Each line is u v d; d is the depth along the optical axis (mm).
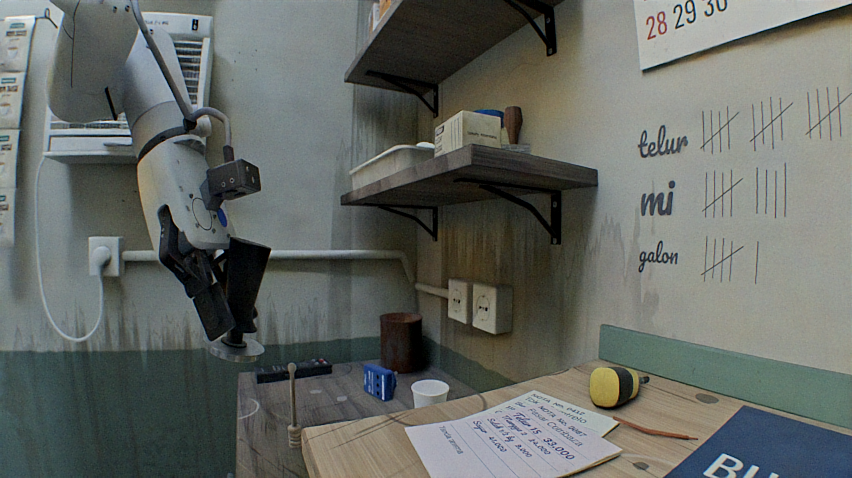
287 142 822
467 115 440
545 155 564
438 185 527
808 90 226
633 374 320
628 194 429
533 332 591
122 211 655
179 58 682
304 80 833
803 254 241
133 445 663
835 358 209
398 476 228
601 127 464
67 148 520
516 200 502
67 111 267
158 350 697
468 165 380
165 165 299
